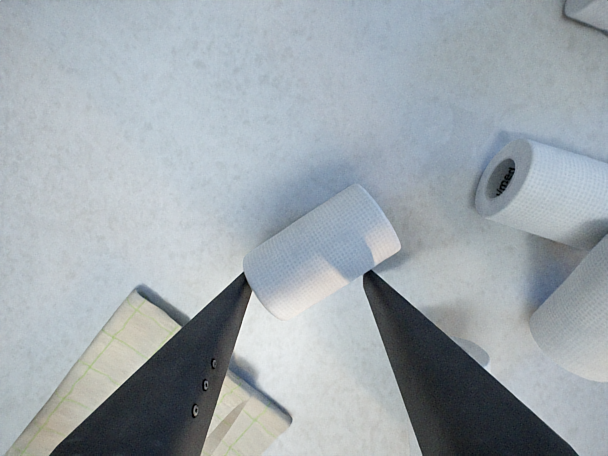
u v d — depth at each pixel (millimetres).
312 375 194
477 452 66
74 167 192
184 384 86
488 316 186
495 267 184
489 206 160
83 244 195
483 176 177
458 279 185
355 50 179
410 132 181
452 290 186
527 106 177
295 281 145
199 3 181
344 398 194
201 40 183
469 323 187
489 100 177
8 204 196
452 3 175
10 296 200
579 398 187
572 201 137
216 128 186
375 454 196
